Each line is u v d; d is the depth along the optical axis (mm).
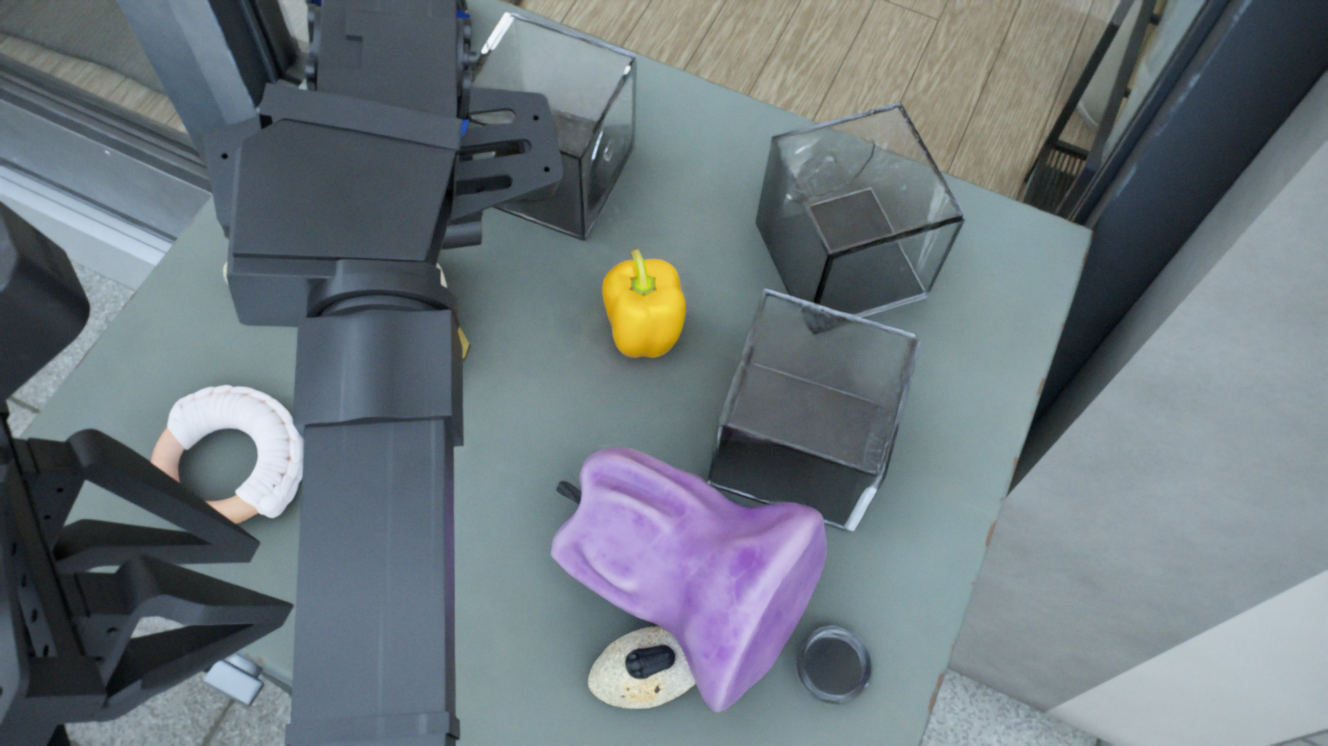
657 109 671
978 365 598
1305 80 509
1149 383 651
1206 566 797
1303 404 605
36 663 294
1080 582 911
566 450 568
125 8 991
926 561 547
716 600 454
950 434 579
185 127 1143
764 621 452
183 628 373
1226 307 569
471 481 559
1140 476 738
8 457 314
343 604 290
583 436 572
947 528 555
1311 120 493
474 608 530
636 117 667
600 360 592
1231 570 786
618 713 510
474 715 508
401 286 314
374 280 313
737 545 459
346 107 335
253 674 760
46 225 1466
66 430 565
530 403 580
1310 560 730
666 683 497
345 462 305
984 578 991
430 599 291
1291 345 571
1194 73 536
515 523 550
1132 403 674
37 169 1456
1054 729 1213
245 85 976
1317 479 654
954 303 615
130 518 545
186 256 614
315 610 289
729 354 596
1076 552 870
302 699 280
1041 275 625
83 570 392
